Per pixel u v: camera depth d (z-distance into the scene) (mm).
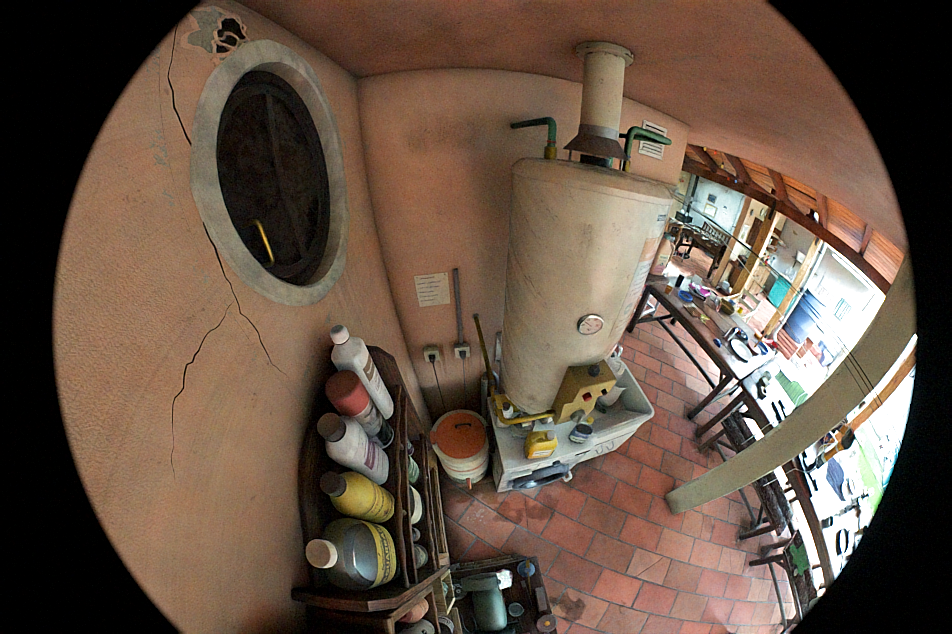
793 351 2134
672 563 929
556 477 1379
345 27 181
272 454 207
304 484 237
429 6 175
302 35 153
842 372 273
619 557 1079
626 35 202
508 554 1195
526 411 969
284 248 344
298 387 302
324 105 329
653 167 832
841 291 1605
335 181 491
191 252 119
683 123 668
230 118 141
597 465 1658
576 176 392
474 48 371
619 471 1595
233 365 177
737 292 2429
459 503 1479
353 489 262
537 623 515
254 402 201
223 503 107
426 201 832
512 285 690
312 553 152
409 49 342
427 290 1094
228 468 132
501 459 1120
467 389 1672
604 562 1074
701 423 1799
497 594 578
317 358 376
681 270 4384
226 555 77
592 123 414
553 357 701
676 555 968
